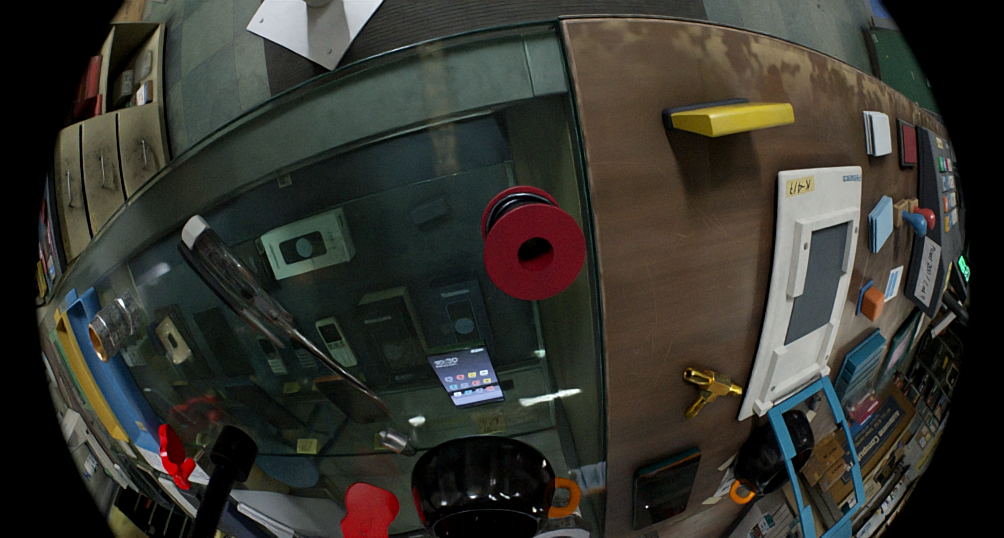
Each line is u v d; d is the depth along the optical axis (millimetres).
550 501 235
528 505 216
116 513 57
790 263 212
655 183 193
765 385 260
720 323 239
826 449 1750
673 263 215
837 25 776
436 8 848
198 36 713
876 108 165
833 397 237
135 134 626
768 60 159
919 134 158
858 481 158
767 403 262
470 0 846
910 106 152
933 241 180
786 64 159
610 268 213
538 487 229
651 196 196
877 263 241
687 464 301
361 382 221
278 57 840
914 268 239
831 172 184
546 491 234
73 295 144
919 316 316
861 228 219
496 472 224
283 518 326
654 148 185
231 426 248
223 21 720
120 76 533
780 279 217
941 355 1583
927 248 199
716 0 838
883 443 1503
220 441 228
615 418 268
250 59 823
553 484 248
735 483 312
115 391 230
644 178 191
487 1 852
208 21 696
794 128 180
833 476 1514
